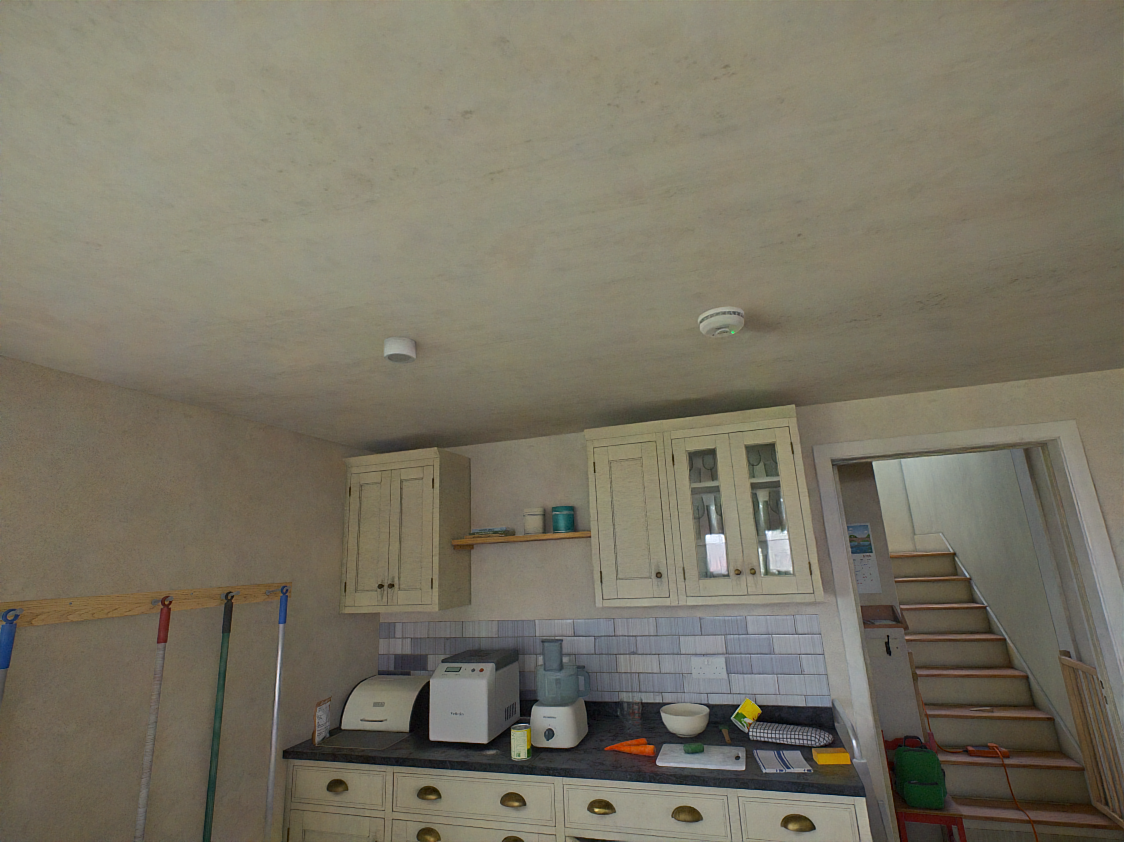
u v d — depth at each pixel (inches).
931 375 86.15
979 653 150.31
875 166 37.71
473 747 86.61
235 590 84.46
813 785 67.29
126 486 71.97
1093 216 45.01
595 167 36.43
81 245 42.03
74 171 34.45
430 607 100.28
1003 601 148.87
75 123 30.86
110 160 33.70
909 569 182.13
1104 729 106.39
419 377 75.21
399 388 79.41
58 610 62.70
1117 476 84.77
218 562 83.16
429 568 102.04
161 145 32.74
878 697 126.96
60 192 36.23
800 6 26.28
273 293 50.69
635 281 51.87
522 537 102.88
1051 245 49.19
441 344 64.35
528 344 65.66
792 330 65.48
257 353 64.25
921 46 28.74
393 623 115.82
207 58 27.39
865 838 65.52
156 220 39.55
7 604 58.48
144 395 75.58
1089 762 113.92
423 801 82.39
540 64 28.66
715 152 35.62
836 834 66.50
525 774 77.73
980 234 46.83
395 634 115.12
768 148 35.50
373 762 84.85
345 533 109.22
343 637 106.33
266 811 81.07
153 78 28.34
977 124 34.35
